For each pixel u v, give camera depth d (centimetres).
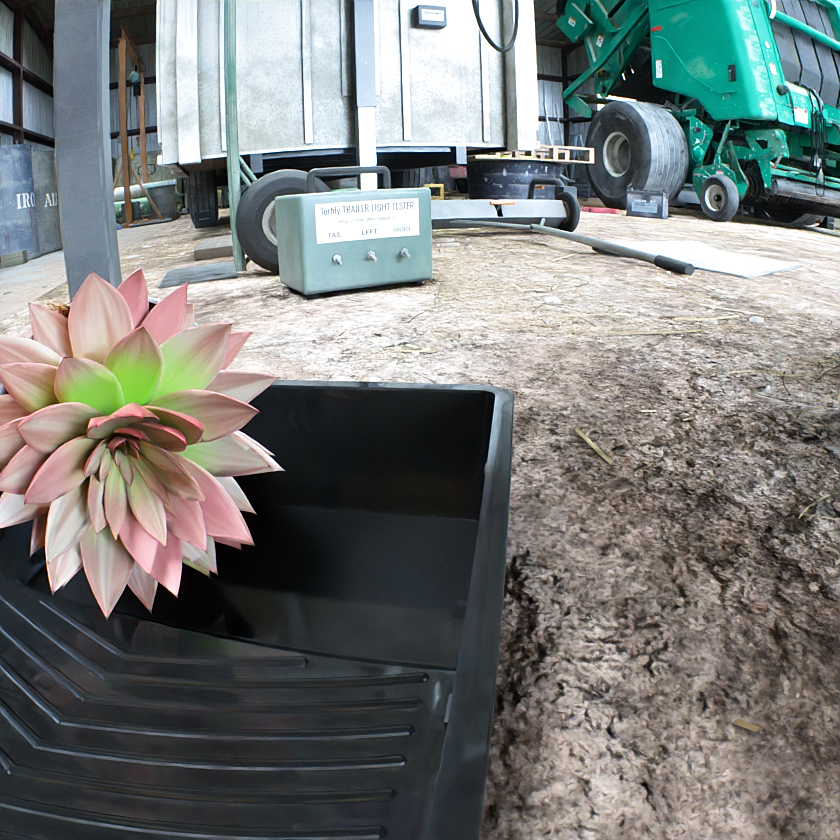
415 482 34.6
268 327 84.1
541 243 189.2
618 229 265.3
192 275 143.8
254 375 25.3
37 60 985.9
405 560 31.0
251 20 238.5
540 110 1626.9
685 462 40.5
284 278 111.7
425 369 62.7
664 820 15.4
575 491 37.6
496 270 129.7
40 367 18.8
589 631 25.3
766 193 442.7
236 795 13.4
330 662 20.6
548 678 22.7
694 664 22.4
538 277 120.0
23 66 859.2
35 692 16.2
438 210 208.2
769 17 379.9
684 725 19.3
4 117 834.9
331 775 14.8
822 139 387.2
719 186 412.0
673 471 39.4
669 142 455.7
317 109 266.9
